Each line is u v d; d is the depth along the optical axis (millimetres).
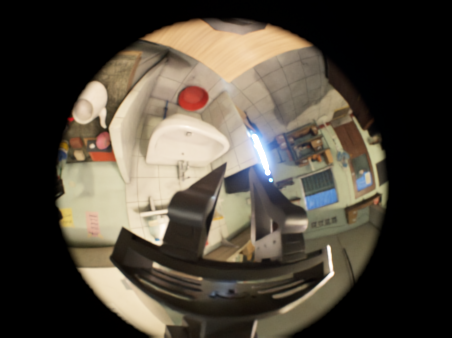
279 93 813
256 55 129
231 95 875
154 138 352
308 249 1395
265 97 911
